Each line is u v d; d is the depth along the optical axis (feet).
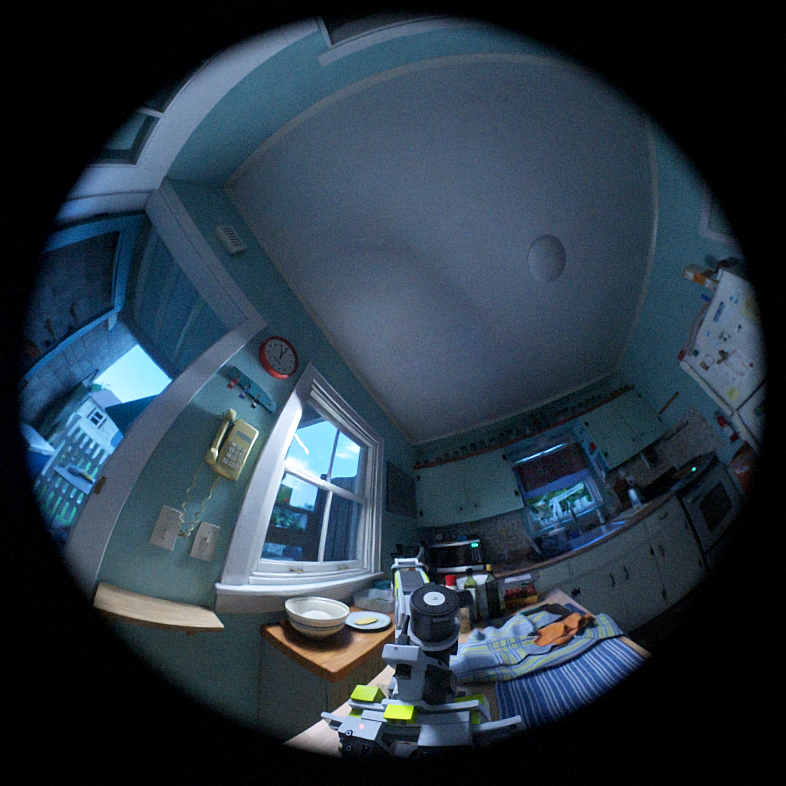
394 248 3.008
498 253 2.905
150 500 0.537
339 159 1.719
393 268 3.296
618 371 4.666
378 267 3.279
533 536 3.851
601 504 3.036
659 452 2.336
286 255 2.939
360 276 3.402
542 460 5.236
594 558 1.617
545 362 4.854
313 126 1.146
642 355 3.159
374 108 0.999
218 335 3.768
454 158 1.681
